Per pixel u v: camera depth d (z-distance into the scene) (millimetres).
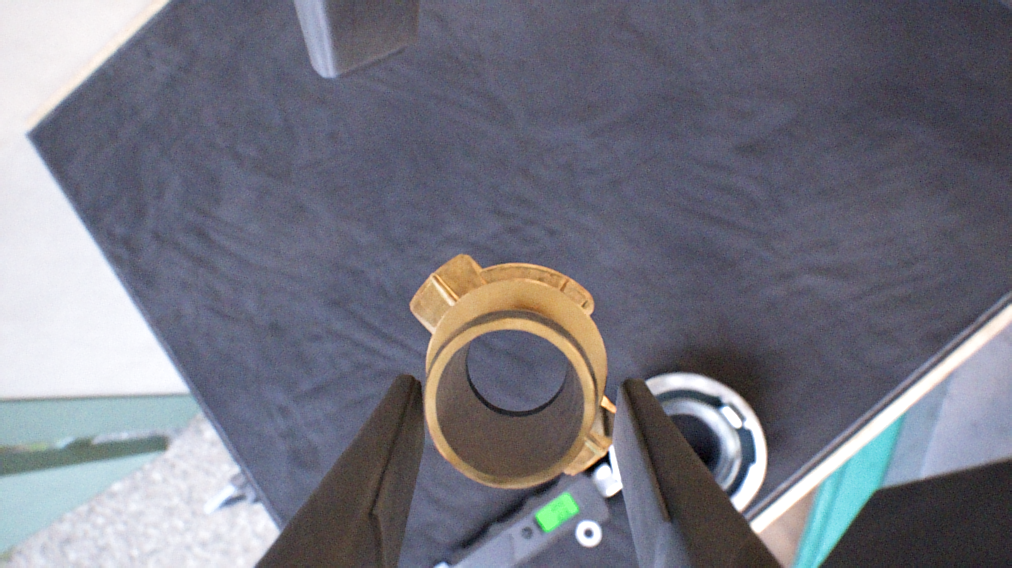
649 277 420
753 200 415
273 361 467
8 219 646
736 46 436
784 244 406
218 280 489
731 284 409
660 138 436
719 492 74
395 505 82
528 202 448
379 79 492
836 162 408
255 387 466
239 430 463
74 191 535
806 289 398
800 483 380
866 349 385
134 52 548
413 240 461
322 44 74
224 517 1305
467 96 473
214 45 531
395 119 482
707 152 427
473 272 110
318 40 73
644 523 80
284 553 65
